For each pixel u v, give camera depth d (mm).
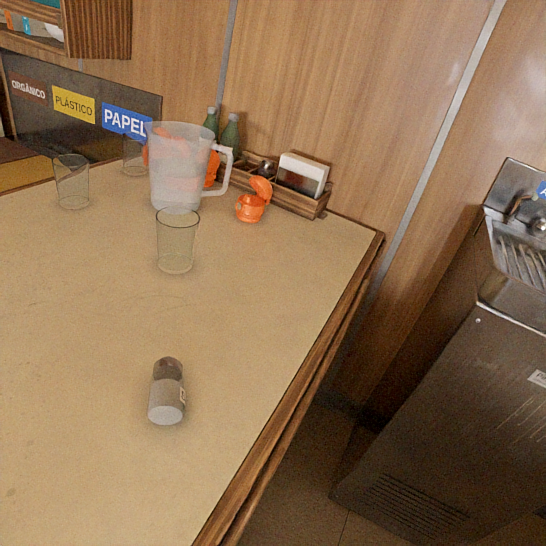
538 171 687
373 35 717
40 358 399
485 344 555
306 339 538
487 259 565
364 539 959
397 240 915
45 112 1253
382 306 1028
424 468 752
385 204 888
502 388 577
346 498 943
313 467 1117
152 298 531
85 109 1155
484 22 622
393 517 894
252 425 402
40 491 291
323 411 1308
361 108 804
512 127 684
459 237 842
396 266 952
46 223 618
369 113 801
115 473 321
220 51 878
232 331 517
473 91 686
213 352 477
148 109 1043
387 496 859
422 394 658
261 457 373
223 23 838
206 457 358
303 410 442
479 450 661
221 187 911
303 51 795
